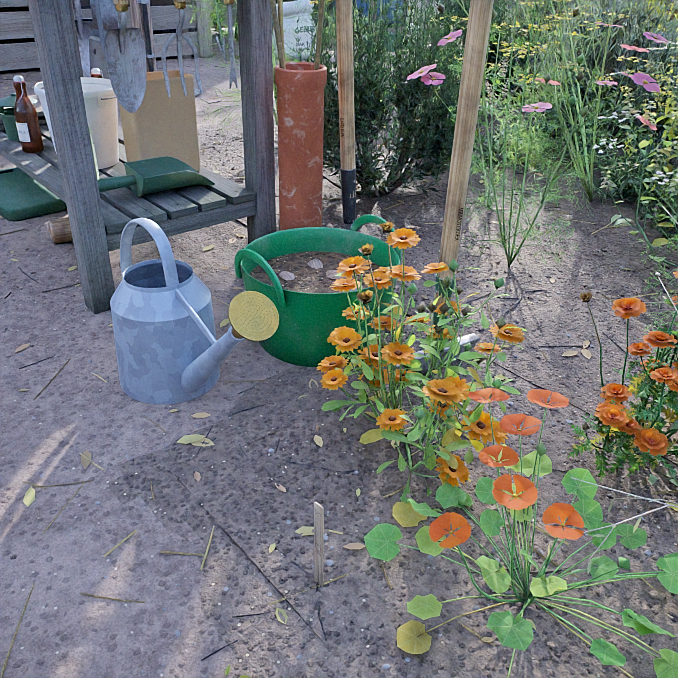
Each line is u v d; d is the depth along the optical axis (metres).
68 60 1.259
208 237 1.912
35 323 1.475
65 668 0.797
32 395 1.251
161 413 1.216
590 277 1.746
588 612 0.878
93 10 3.429
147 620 0.855
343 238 1.515
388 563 0.938
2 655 0.808
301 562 0.927
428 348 1.025
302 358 1.346
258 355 1.391
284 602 0.880
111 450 1.127
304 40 4.472
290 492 1.053
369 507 1.025
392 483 1.073
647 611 0.883
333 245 1.528
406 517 1.007
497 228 2.009
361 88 1.959
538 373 1.352
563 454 1.143
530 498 0.715
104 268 1.483
